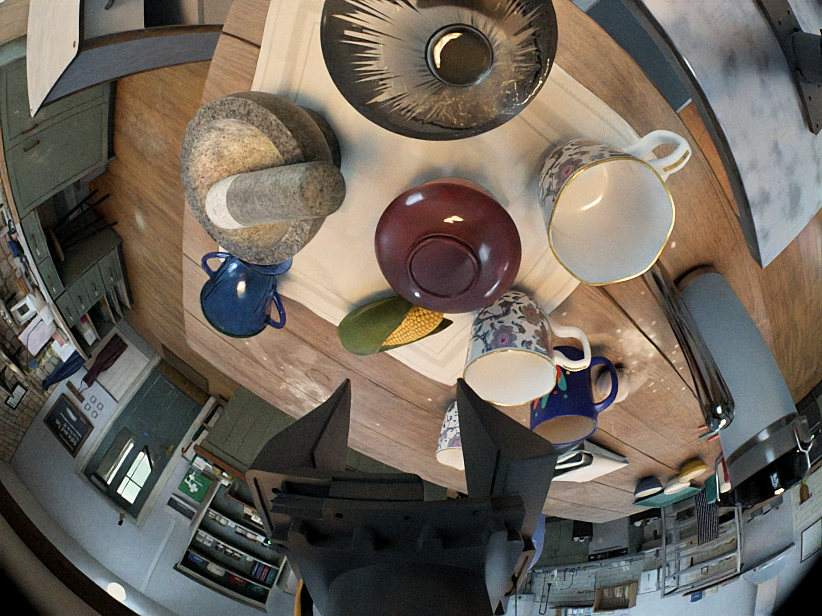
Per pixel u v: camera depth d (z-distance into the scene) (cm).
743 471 9.1
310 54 22.3
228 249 25.9
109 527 142.1
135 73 49.2
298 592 7.3
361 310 34.8
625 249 18.9
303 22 20.5
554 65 18.6
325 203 15.0
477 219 19.4
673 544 98.0
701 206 20.4
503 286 22.1
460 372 42.1
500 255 20.3
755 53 10.0
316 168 14.5
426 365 42.9
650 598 136.0
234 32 21.6
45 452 133.1
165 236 168.5
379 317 32.7
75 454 165.2
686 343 14.5
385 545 6.8
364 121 25.3
